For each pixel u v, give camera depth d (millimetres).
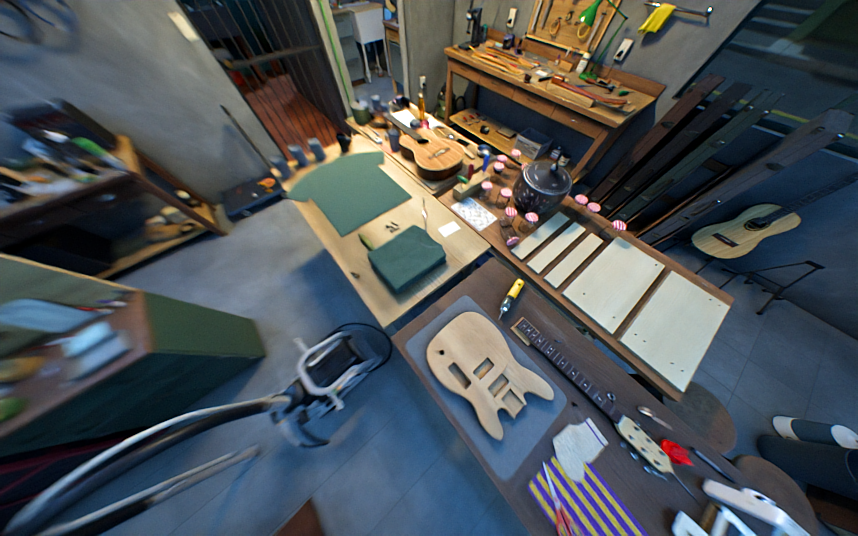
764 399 1459
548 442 687
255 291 1864
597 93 1745
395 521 1182
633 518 600
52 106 1310
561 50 1994
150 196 1991
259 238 2148
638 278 955
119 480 1268
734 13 1291
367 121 1601
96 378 861
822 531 1159
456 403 737
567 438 679
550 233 1081
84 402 899
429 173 1225
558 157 2459
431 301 1813
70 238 1688
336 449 1335
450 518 1187
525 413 722
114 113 1563
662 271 992
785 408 1433
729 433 847
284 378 1531
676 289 928
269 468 1292
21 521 527
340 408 1077
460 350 780
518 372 744
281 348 1631
